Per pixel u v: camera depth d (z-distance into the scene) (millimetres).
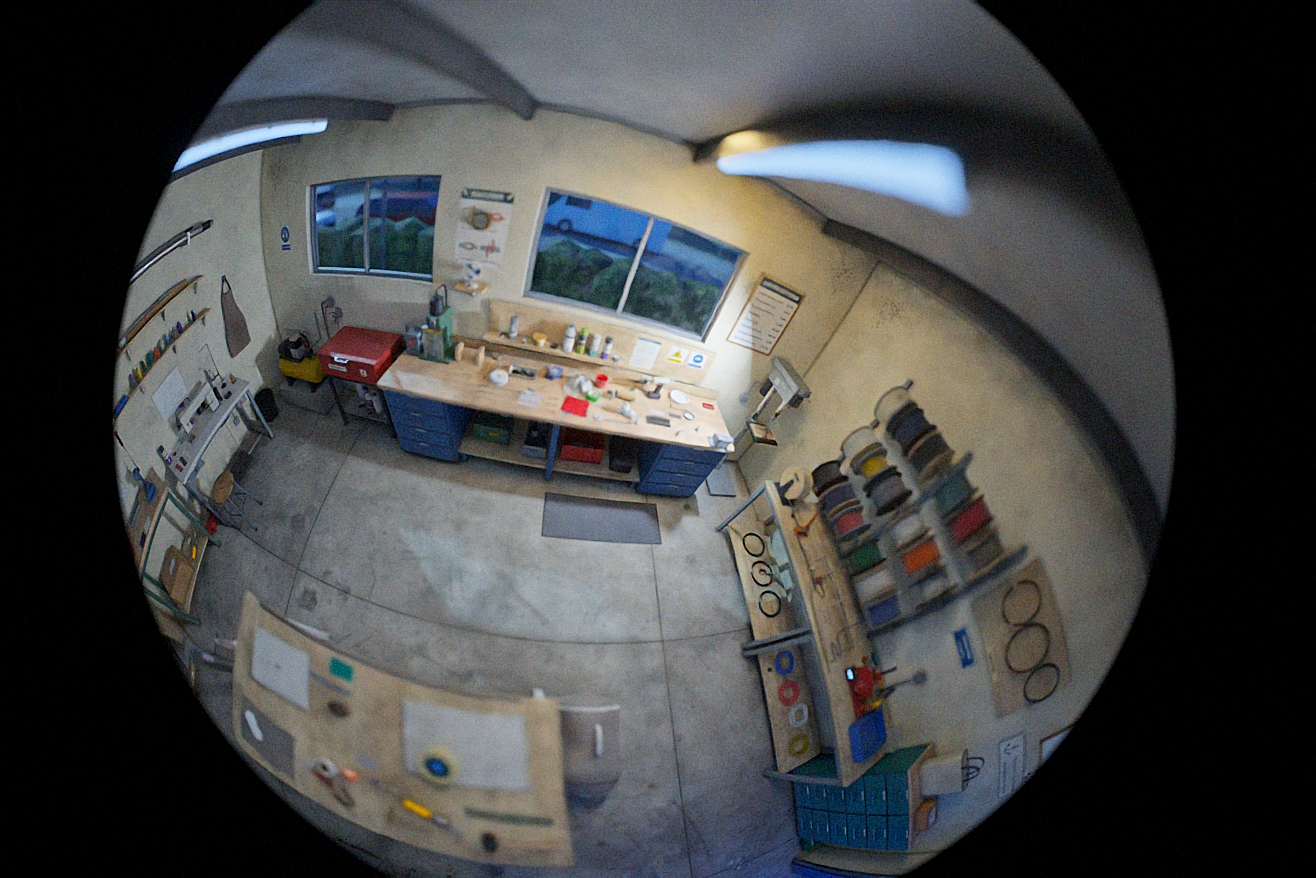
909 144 245
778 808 766
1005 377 956
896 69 139
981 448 1101
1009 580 648
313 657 451
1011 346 612
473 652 1428
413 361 1988
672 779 1045
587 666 1647
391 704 537
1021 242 253
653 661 1806
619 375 2730
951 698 587
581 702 1248
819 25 136
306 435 1807
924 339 1613
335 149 826
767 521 2964
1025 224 194
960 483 1068
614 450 2827
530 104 1078
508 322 2244
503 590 1861
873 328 2114
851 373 2332
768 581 2461
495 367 2265
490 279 1991
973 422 1184
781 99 493
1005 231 289
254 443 1303
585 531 2484
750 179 1631
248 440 1287
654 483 2816
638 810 790
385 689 575
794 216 1815
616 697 1517
